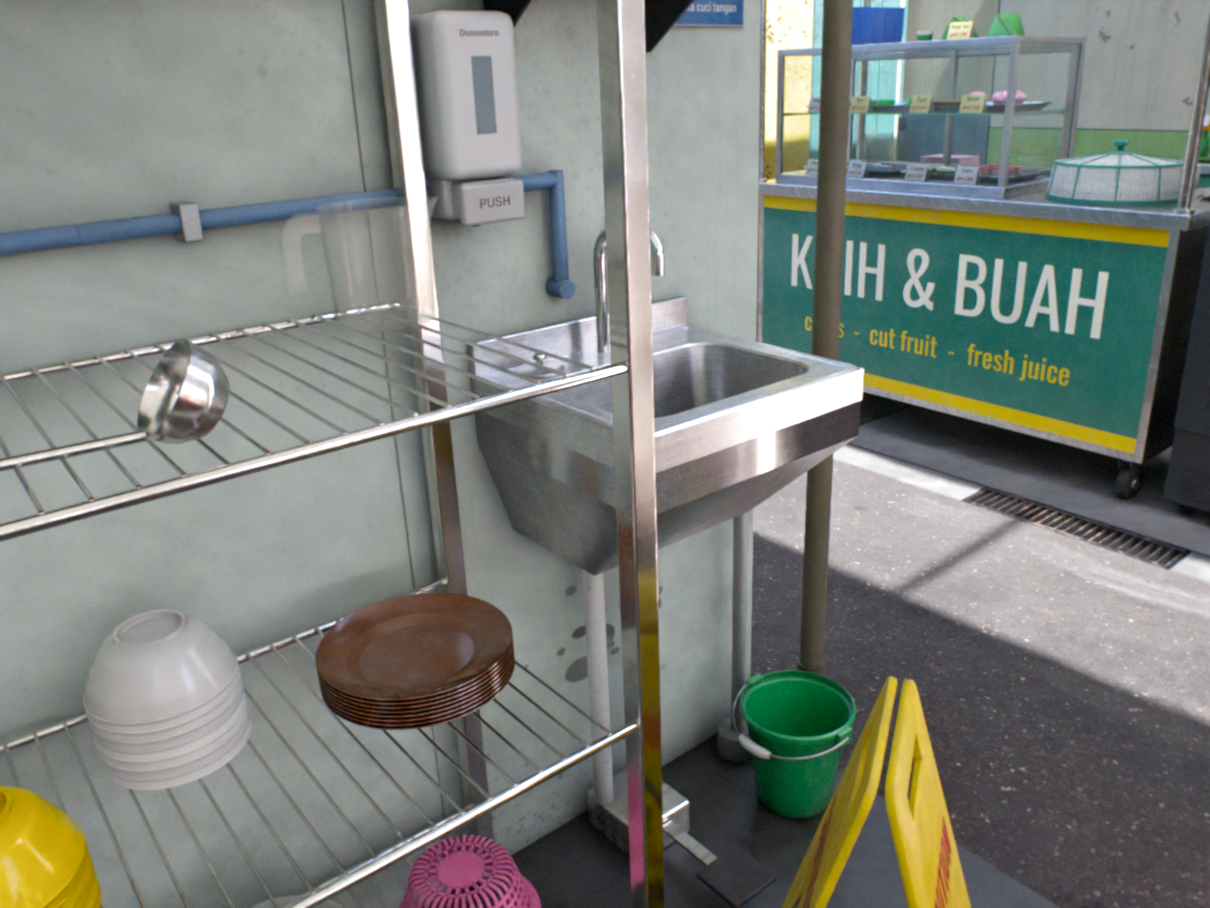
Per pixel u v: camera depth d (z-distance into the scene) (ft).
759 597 7.875
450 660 3.502
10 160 3.026
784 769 5.312
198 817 4.037
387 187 3.859
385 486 4.207
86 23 3.060
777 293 11.953
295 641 3.978
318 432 3.942
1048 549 8.450
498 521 4.652
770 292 12.040
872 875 5.062
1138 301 8.567
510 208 3.860
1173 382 8.913
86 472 3.412
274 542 3.942
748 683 5.659
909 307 10.493
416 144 3.699
